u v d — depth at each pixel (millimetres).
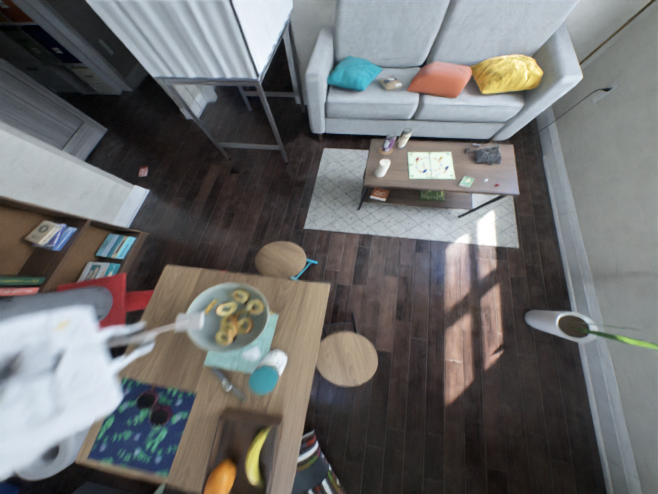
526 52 1161
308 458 937
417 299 1249
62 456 989
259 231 1487
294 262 920
